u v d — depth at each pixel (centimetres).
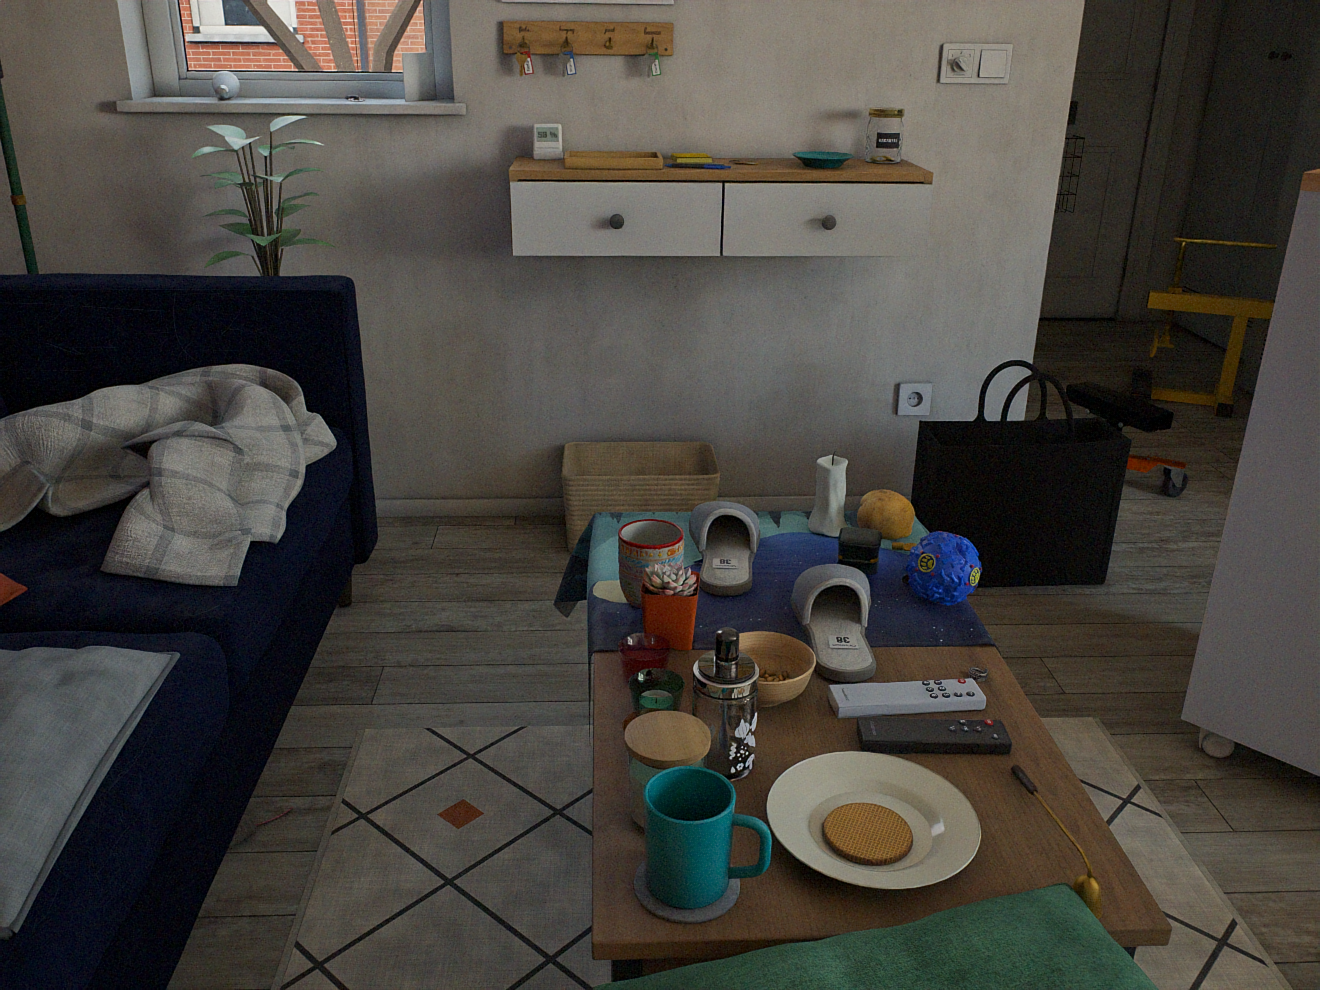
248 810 176.5
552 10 238.8
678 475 254.4
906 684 129.7
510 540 269.0
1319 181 155.9
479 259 258.2
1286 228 359.1
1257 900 160.7
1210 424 353.2
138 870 113.8
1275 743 181.0
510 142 248.7
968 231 260.7
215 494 164.8
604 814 110.6
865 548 157.5
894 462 282.1
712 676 111.7
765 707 128.2
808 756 119.7
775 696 124.8
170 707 128.2
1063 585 250.5
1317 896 161.6
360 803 177.6
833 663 133.3
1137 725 200.7
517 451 276.6
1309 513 168.3
